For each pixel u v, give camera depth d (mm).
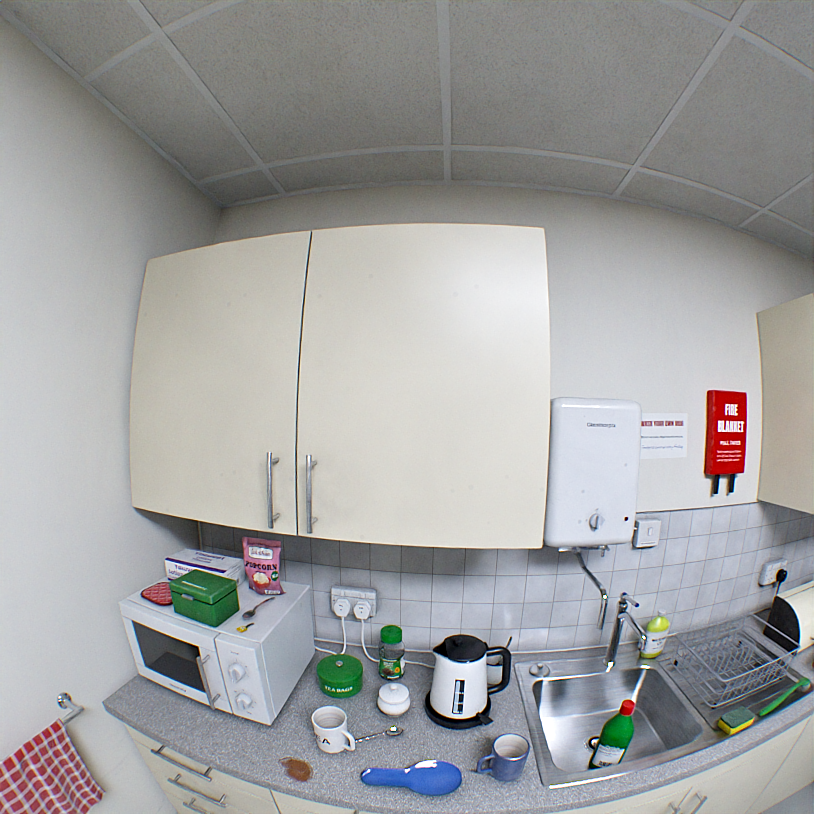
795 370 804
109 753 440
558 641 1024
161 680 653
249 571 890
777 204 738
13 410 427
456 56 545
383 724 707
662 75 465
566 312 1043
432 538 734
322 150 883
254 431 763
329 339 752
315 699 776
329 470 750
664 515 1005
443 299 737
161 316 786
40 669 361
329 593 1076
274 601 857
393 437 741
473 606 1045
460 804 456
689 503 1008
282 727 646
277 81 585
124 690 581
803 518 949
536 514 720
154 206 786
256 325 765
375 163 964
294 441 756
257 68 528
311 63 545
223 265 774
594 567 1020
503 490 725
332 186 1076
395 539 739
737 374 996
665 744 618
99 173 540
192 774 521
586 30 409
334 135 820
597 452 825
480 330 731
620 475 820
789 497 810
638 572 1009
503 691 841
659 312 1021
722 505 997
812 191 576
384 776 528
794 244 911
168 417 781
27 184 337
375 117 757
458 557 1050
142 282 810
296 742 604
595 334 1037
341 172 1003
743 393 955
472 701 715
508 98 667
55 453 551
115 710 494
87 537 628
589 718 829
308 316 756
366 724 702
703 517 993
